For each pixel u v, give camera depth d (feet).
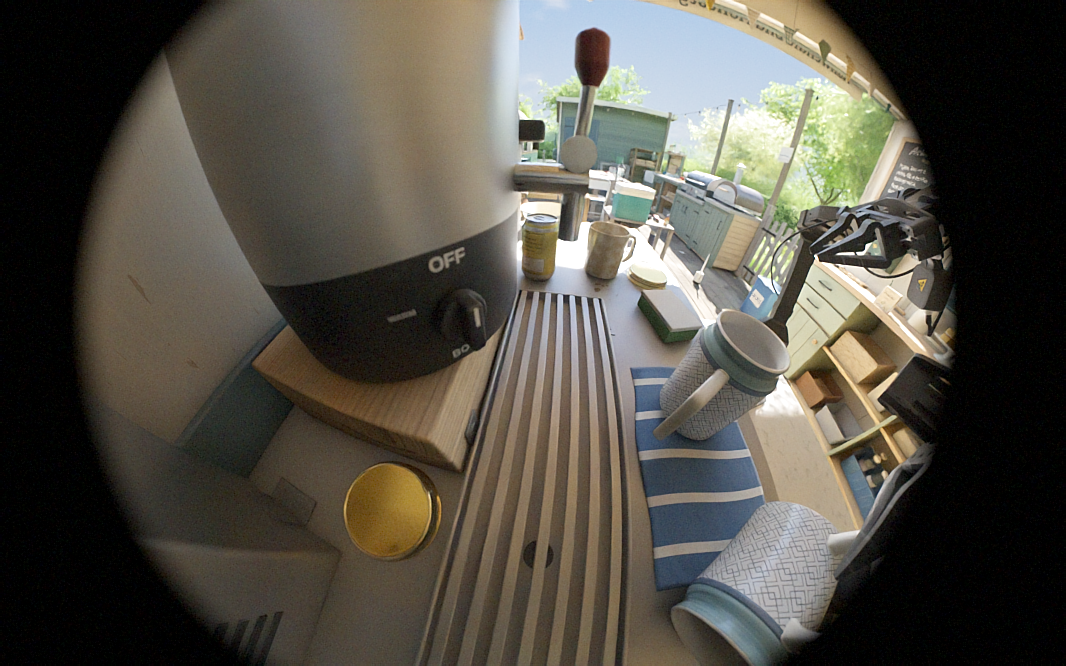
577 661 0.175
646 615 0.254
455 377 0.475
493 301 0.493
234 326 0.478
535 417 0.656
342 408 0.396
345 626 0.209
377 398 0.422
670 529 0.412
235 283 0.470
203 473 0.232
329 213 0.214
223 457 0.354
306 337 0.353
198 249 0.328
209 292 0.382
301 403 0.539
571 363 0.812
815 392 2.522
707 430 0.536
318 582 0.249
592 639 0.228
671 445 0.605
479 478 0.517
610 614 0.248
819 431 2.164
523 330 1.025
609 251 1.244
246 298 0.518
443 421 0.413
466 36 0.169
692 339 0.979
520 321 0.987
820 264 2.485
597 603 0.296
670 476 0.527
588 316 1.011
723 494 0.448
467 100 0.227
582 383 0.809
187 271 0.304
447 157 0.256
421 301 0.354
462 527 0.420
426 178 0.254
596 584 0.333
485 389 0.773
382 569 0.348
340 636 0.185
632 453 0.608
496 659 0.186
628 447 0.625
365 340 0.353
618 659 0.170
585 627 0.233
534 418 0.653
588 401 0.698
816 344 2.575
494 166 0.329
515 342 0.893
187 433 0.265
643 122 14.053
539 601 0.288
